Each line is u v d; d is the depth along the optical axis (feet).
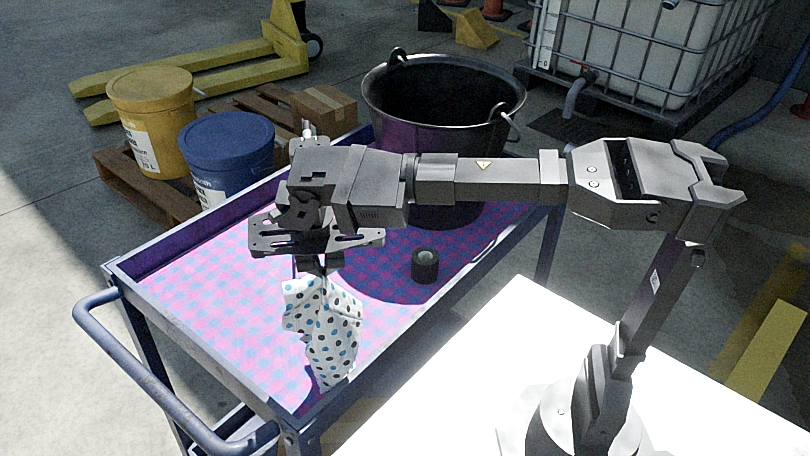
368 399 4.411
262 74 10.860
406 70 3.831
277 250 2.000
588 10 9.553
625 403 2.006
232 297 3.266
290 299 2.337
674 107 9.343
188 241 3.559
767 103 10.254
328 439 4.142
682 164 1.573
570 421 2.277
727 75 10.705
